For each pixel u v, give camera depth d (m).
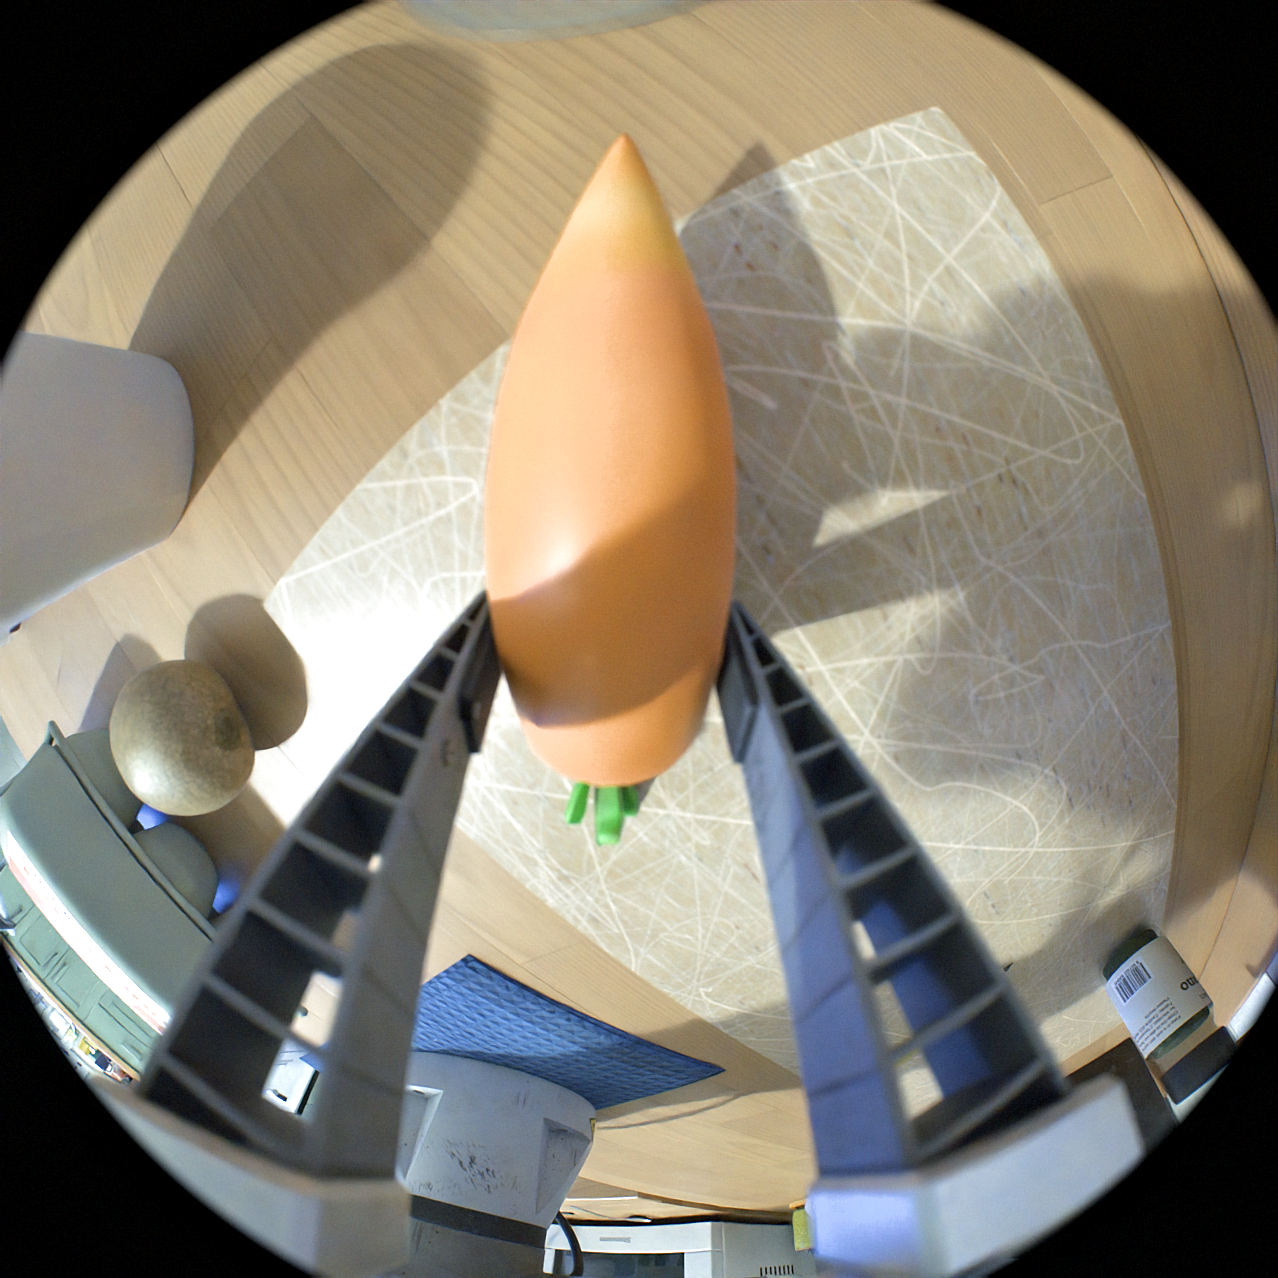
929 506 0.100
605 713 0.076
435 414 0.096
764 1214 0.452
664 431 0.060
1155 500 0.096
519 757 0.126
